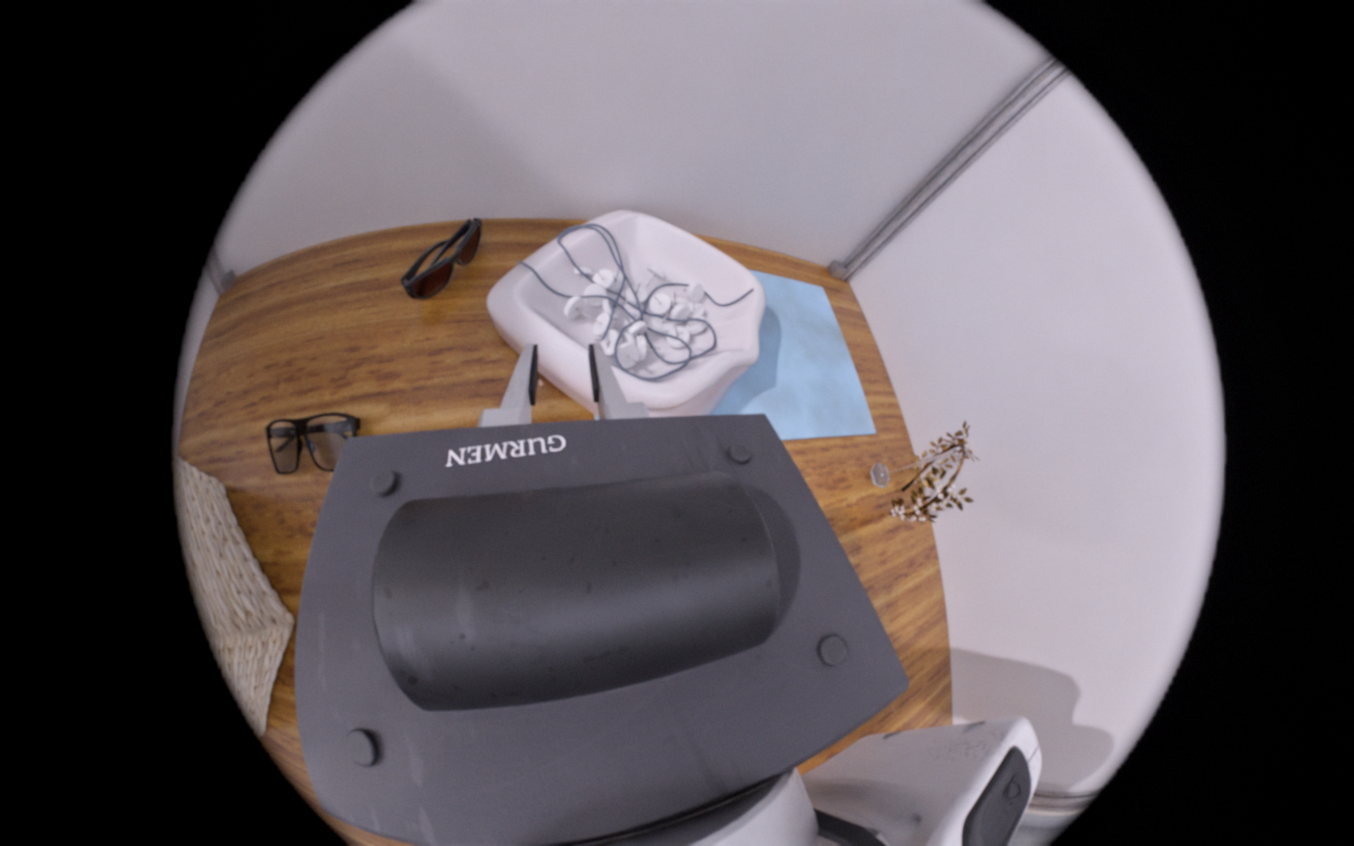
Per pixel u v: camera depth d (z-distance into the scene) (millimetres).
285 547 173
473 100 202
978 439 415
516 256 373
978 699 360
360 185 222
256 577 131
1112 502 216
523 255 377
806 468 429
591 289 353
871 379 547
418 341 295
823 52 209
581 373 296
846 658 53
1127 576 179
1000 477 381
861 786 51
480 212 359
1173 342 110
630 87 249
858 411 499
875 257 557
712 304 428
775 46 207
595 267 380
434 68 139
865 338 584
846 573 66
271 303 205
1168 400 132
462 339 317
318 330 240
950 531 464
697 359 350
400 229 316
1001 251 326
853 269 592
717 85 259
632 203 422
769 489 77
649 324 394
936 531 490
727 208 459
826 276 607
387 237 306
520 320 293
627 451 74
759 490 76
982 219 337
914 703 379
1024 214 271
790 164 382
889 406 544
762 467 82
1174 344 109
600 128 294
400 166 234
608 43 188
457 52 135
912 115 277
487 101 211
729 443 85
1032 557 324
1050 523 302
